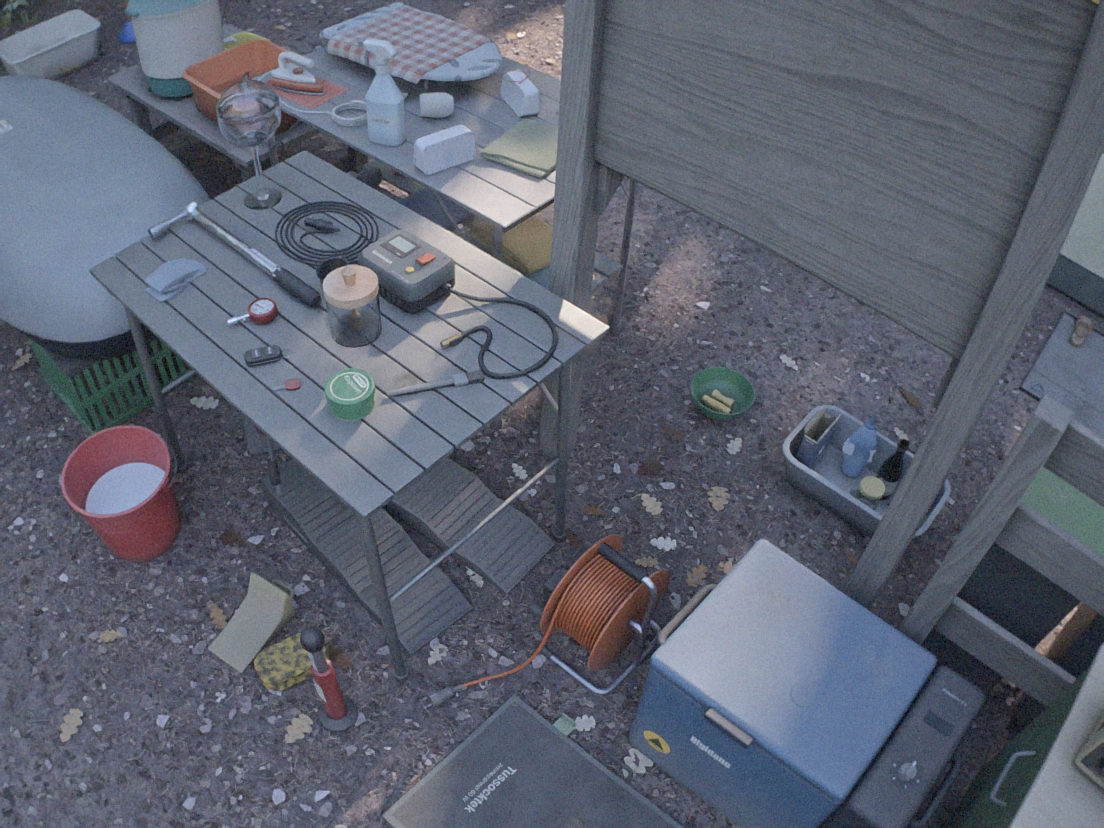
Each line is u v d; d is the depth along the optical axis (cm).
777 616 172.4
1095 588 145.4
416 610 214.1
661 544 232.2
